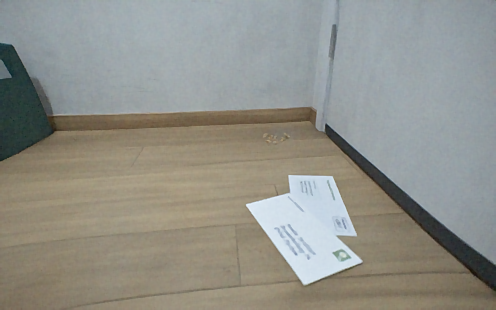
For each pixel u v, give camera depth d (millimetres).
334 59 868
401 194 567
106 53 946
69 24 905
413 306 386
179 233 517
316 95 1044
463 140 428
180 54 968
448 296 403
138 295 402
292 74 1034
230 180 690
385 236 505
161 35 938
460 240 442
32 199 632
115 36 927
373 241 493
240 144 902
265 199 605
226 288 409
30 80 933
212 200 612
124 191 652
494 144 389
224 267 443
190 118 1056
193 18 925
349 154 786
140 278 429
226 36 957
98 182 692
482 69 403
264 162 780
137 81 993
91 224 547
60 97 993
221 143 912
